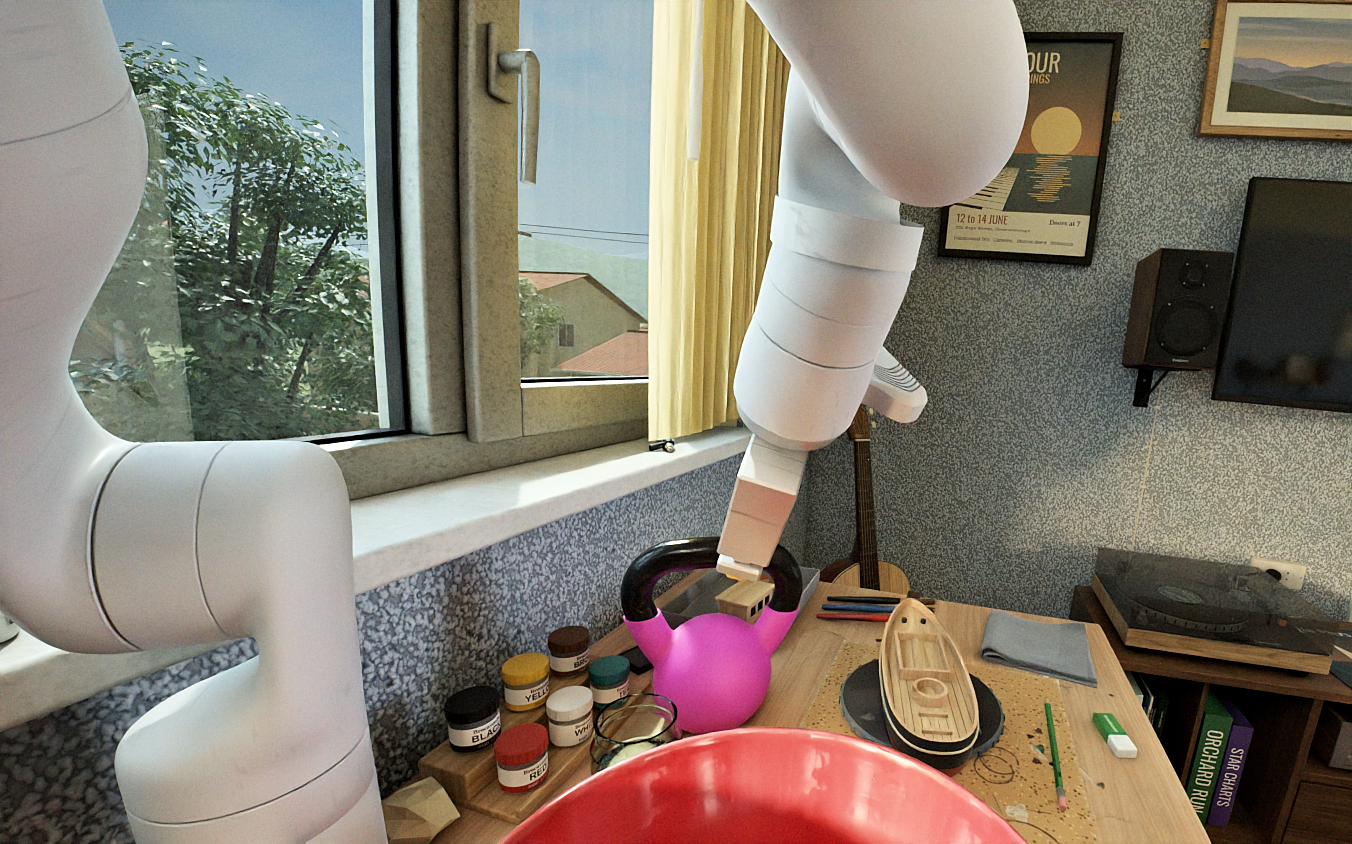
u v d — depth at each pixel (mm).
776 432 292
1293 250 1280
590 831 278
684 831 314
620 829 291
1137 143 1374
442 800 391
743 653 527
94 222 122
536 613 602
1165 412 1471
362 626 411
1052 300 1481
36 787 240
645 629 511
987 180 198
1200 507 1492
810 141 229
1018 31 165
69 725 252
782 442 302
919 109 167
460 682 509
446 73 494
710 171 772
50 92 102
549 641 543
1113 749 555
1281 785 1137
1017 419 1552
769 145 940
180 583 191
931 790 310
